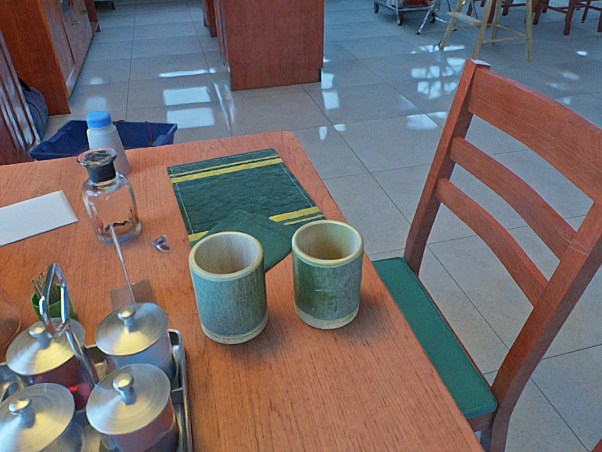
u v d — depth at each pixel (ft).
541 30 14.970
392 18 16.590
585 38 14.136
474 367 2.814
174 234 2.291
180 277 2.037
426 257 5.955
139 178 2.738
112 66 12.545
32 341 1.403
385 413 1.500
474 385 2.709
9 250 2.207
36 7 8.733
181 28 15.832
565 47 13.401
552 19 16.152
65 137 8.065
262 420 1.486
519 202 2.555
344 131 9.034
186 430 1.371
